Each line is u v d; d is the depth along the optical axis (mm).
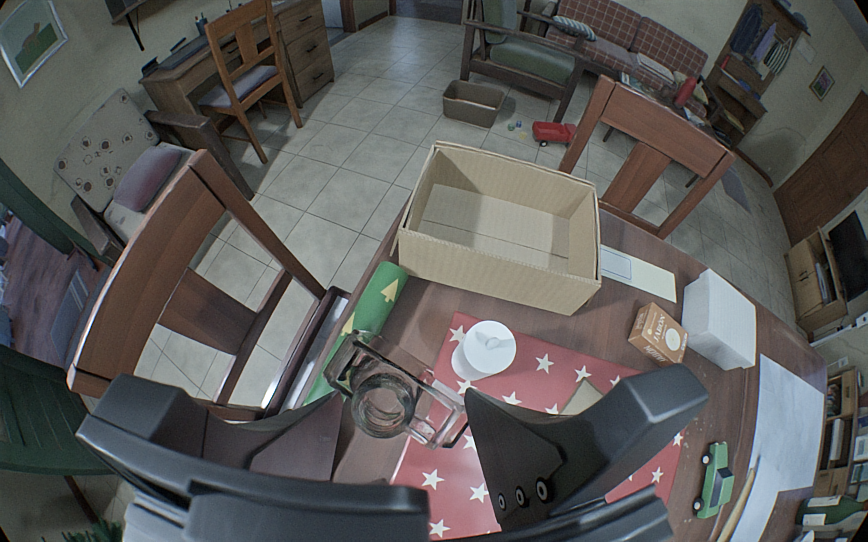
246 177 1452
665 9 1407
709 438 280
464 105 1552
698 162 451
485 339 255
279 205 1364
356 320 321
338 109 1729
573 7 1779
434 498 270
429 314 369
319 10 1333
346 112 1712
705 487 232
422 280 389
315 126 1647
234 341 458
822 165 956
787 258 1385
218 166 328
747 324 296
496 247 412
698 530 205
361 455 290
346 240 1284
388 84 1881
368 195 1400
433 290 384
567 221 440
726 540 172
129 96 766
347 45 2253
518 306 378
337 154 1528
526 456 72
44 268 1086
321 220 1328
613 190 627
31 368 465
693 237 1406
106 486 588
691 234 1415
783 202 1661
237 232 1287
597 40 1820
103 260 1038
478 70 1627
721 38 1243
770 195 1835
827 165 876
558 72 1455
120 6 405
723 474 216
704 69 1636
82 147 614
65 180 583
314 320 668
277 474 59
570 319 371
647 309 351
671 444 285
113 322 220
